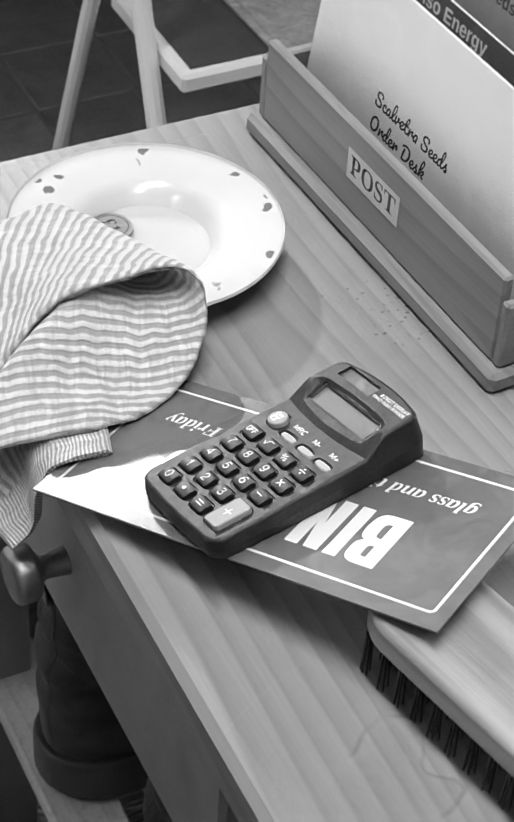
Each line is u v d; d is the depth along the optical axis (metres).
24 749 1.175
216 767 0.724
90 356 0.856
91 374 0.852
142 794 1.604
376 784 0.703
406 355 0.894
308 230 0.965
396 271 0.924
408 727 0.724
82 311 0.859
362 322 0.911
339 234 0.964
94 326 0.860
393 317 0.915
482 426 0.858
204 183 0.965
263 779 0.702
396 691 0.727
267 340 0.896
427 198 0.885
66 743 1.116
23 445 0.845
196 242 0.944
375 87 0.950
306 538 0.755
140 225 0.952
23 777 1.297
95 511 0.791
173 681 0.747
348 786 0.702
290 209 0.978
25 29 2.788
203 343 0.892
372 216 0.938
